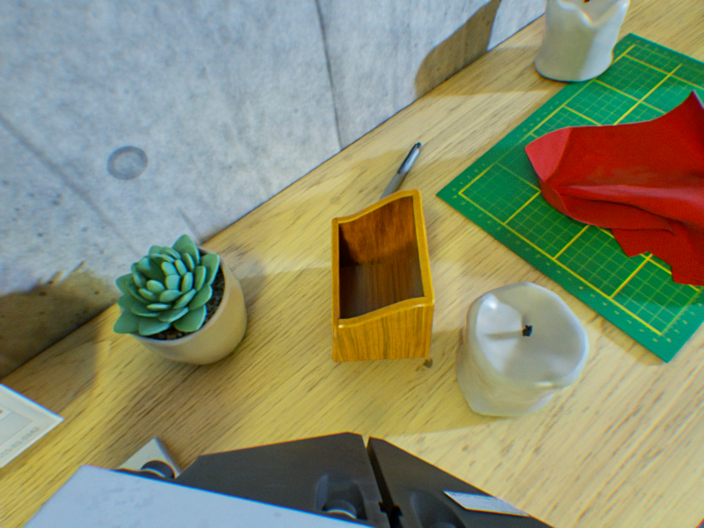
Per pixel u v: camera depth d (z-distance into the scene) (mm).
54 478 344
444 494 86
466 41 489
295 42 356
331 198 444
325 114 428
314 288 397
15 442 323
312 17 351
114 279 399
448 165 446
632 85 464
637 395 322
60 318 390
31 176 298
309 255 414
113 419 361
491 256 391
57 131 290
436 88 502
